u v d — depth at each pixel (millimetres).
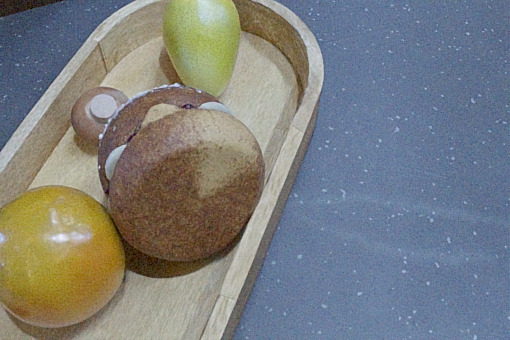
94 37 419
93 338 319
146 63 455
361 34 500
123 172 280
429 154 420
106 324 325
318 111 443
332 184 403
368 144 425
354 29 504
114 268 294
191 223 307
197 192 298
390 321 342
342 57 481
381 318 343
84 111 376
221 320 290
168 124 282
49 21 507
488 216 388
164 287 340
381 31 503
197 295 338
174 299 336
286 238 376
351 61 479
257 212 330
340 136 429
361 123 437
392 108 447
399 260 367
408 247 373
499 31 512
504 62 486
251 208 324
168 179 284
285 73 451
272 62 458
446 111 447
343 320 342
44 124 378
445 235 379
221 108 306
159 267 348
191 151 282
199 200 301
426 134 432
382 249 372
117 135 300
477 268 364
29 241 265
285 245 373
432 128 436
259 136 411
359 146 423
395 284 357
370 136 430
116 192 284
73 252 271
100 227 290
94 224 287
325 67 473
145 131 282
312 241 375
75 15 512
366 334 337
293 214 387
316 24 507
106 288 290
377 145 424
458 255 370
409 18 517
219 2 403
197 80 405
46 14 513
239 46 469
